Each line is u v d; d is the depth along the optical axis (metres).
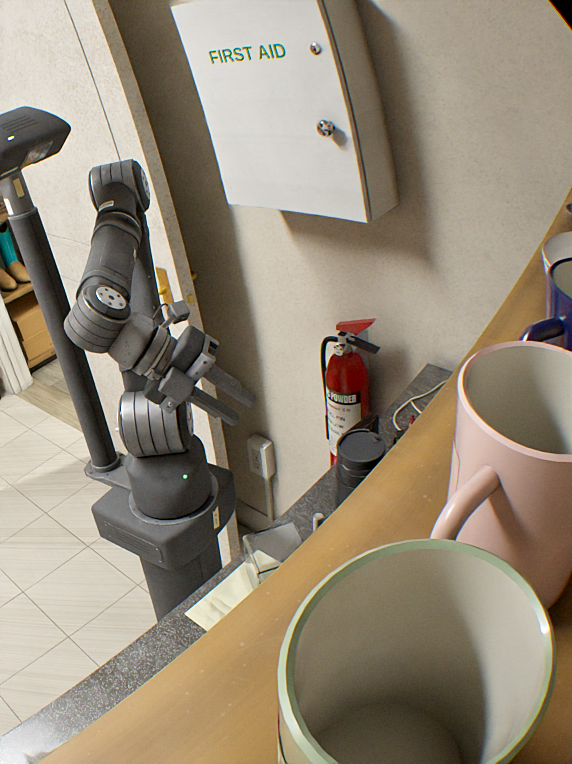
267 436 1.792
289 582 0.269
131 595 2.086
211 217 1.500
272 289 1.456
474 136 0.744
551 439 0.201
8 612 2.208
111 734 0.237
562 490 0.148
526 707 0.102
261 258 1.430
